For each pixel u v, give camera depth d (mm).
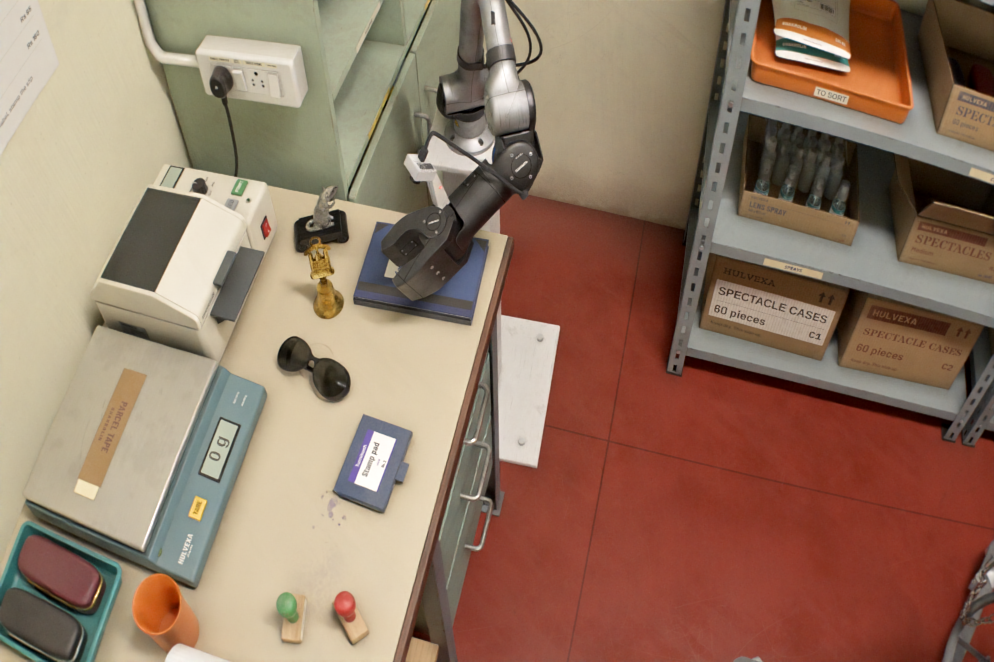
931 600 1970
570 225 2631
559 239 2603
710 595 2023
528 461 2213
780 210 1954
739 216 2009
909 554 2041
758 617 1986
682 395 2315
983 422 2106
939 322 1995
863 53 1739
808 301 2087
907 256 1912
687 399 2308
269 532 1246
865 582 2012
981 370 2191
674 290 2496
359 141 1688
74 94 1274
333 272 1405
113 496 1198
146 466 1224
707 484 2176
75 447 1241
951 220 1781
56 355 1347
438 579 1498
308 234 1503
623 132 2417
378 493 1260
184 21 1414
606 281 2518
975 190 1972
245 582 1205
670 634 1977
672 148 2406
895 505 2116
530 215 2655
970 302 1866
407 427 1334
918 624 1941
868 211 2015
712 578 2045
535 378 2340
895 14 1774
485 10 1259
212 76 1395
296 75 1394
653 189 2536
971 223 1758
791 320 2154
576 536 2117
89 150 1348
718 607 2006
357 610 1166
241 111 1542
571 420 2285
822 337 2159
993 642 1890
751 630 1970
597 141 2468
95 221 1405
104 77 1349
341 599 1122
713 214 1903
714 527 2114
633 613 2009
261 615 1179
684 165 2436
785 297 2105
